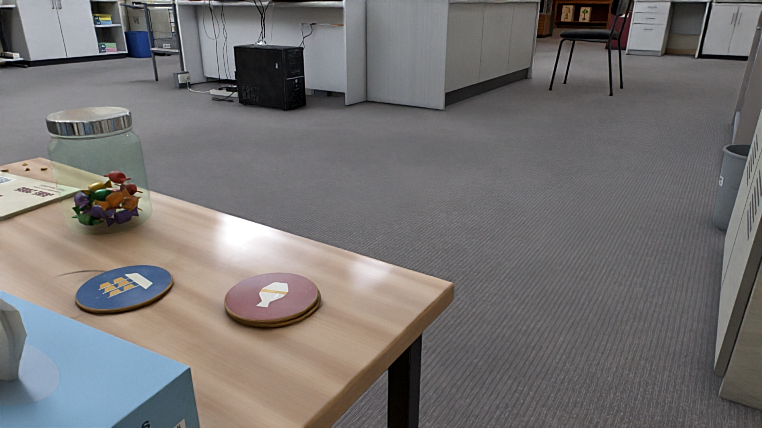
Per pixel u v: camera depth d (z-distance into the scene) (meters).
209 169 2.406
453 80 3.782
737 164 1.693
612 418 0.983
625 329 1.250
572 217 1.893
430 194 2.110
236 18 4.408
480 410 1.001
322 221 1.849
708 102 4.047
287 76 3.561
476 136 3.009
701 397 1.037
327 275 0.591
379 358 0.460
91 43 6.389
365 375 0.443
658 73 5.647
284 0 4.061
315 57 4.086
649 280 1.469
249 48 3.641
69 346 0.348
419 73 3.701
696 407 1.011
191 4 4.391
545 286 1.436
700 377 1.092
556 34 11.996
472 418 0.982
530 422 0.973
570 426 0.965
